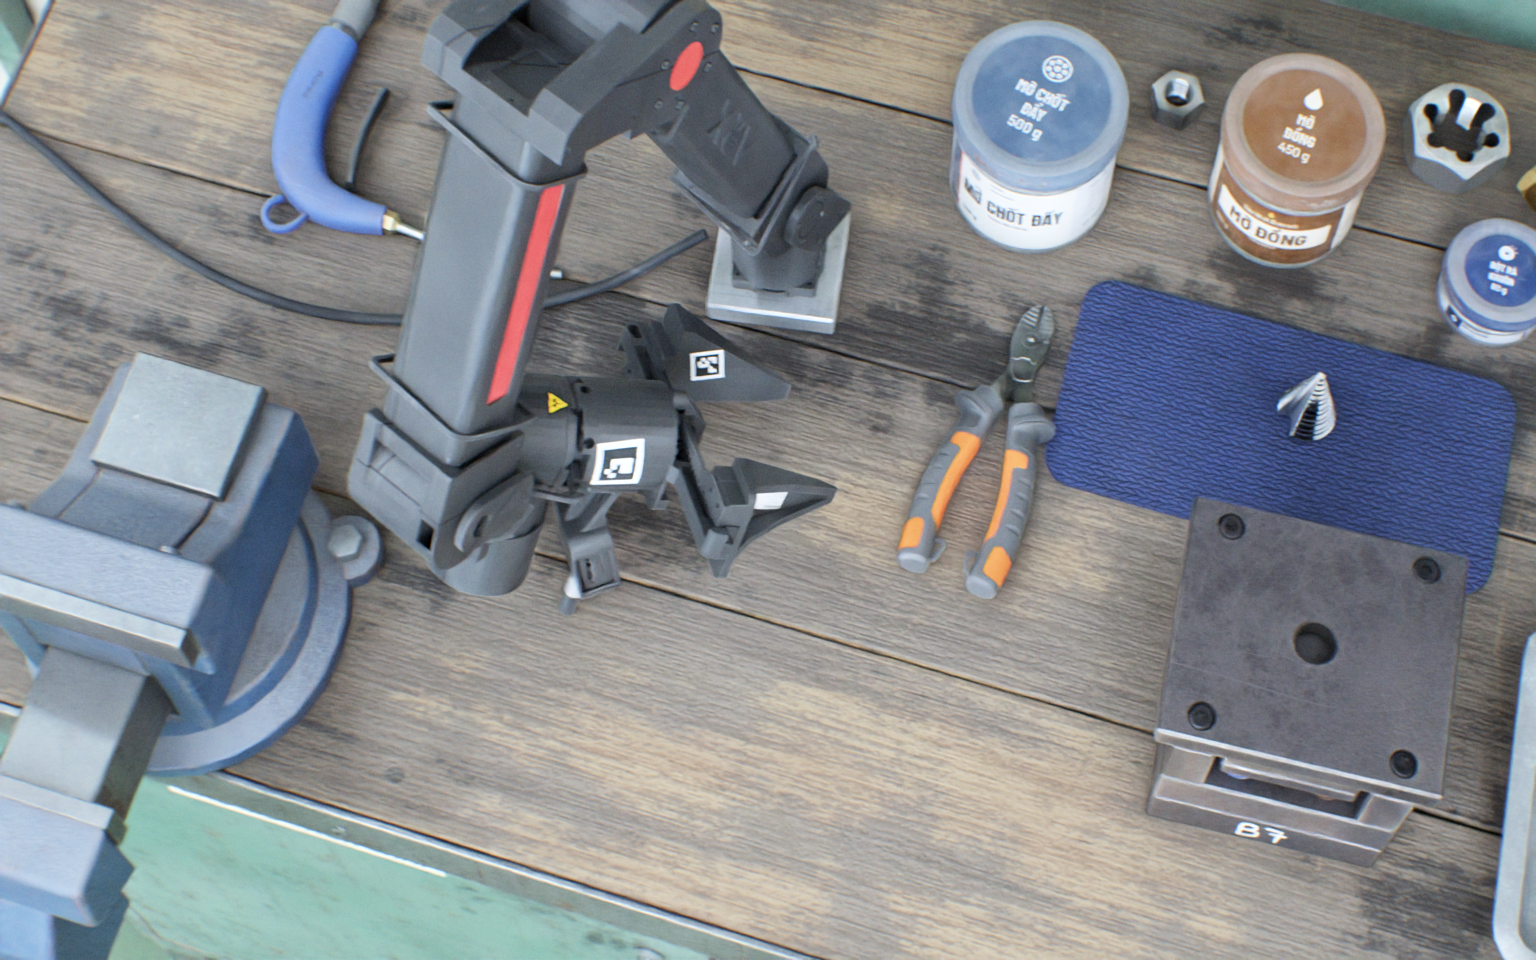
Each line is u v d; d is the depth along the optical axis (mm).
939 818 1272
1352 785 1156
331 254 1429
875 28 1490
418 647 1320
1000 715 1296
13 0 2042
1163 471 1351
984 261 1417
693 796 1280
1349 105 1363
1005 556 1307
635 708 1302
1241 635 1179
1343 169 1345
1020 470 1332
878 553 1338
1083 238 1422
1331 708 1162
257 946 1896
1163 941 1241
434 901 1550
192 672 1208
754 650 1315
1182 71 1472
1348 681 1168
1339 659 1173
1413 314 1396
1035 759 1285
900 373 1386
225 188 1450
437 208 1043
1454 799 1270
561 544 1345
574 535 1259
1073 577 1329
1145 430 1363
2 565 1155
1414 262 1411
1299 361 1379
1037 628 1317
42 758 1196
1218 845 1263
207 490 1231
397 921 1642
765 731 1295
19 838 1097
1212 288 1406
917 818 1272
